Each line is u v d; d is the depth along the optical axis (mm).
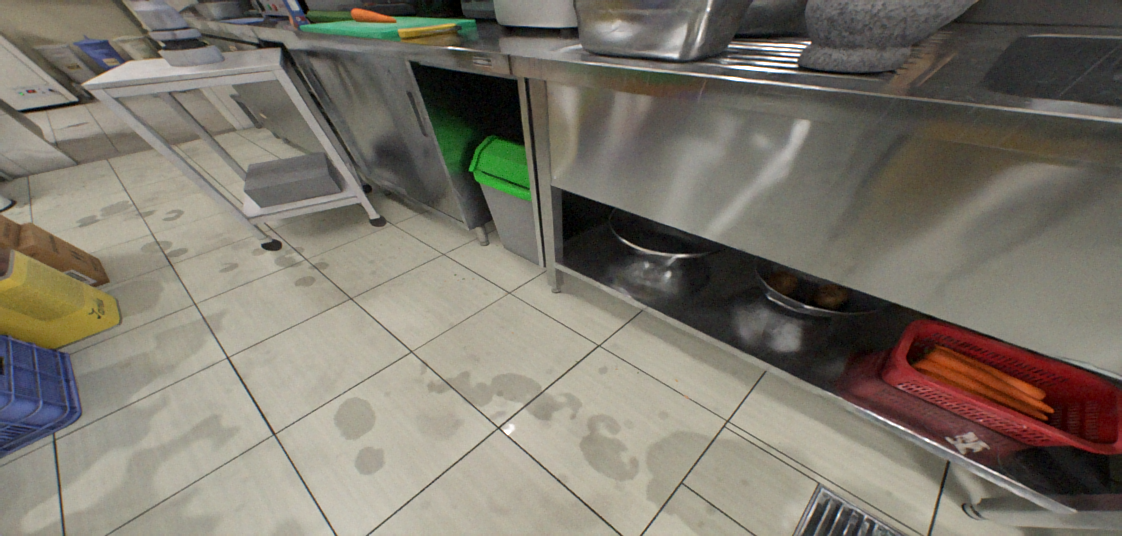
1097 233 331
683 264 1031
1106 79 547
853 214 452
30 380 927
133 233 1656
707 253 881
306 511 754
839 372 742
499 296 1237
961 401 631
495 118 1114
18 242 1199
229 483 803
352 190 1481
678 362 1003
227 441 877
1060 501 555
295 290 1303
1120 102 553
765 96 406
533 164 817
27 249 1181
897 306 876
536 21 771
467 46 681
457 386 971
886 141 382
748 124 457
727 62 509
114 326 1190
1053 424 628
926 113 333
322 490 784
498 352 1053
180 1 1991
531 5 752
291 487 791
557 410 907
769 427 853
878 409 679
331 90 1310
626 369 992
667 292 945
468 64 680
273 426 903
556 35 751
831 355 775
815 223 490
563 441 846
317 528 730
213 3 1643
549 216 908
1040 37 556
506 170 1051
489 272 1339
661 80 469
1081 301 371
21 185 2134
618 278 995
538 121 694
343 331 1140
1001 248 383
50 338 1097
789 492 747
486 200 1218
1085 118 280
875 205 429
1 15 3388
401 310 1203
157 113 3286
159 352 1103
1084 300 369
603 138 623
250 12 1932
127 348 1120
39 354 1030
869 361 760
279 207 1391
